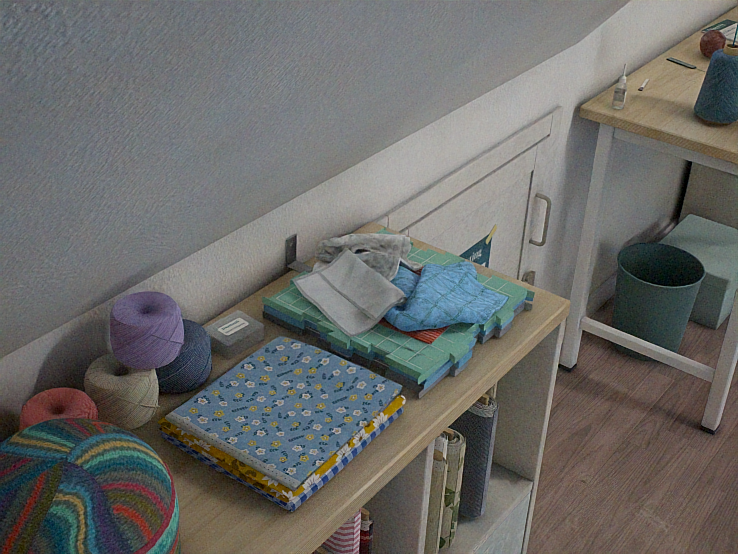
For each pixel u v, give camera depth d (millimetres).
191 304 1521
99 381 1306
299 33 789
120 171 823
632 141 2398
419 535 1472
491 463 1852
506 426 1804
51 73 553
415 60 1209
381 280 1533
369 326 1475
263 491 1236
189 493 1243
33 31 493
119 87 641
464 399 1421
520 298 1577
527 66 2069
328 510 1229
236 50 726
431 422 1371
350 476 1279
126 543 983
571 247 2715
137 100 687
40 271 965
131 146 778
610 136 2420
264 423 1300
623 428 2591
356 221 1811
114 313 1314
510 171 2212
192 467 1281
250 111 917
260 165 1188
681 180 3306
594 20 2087
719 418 2572
